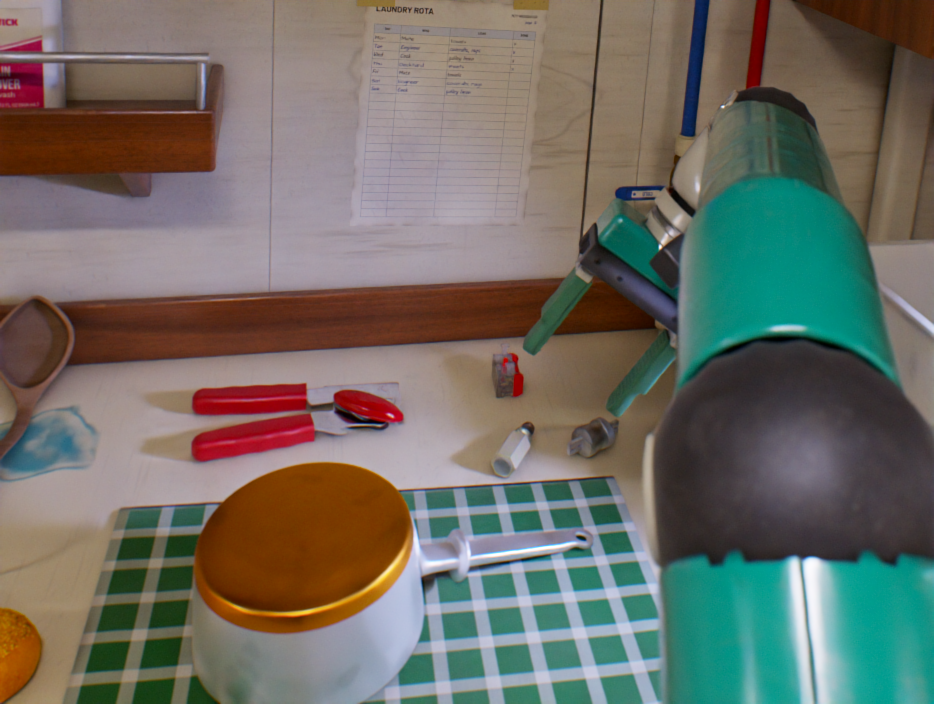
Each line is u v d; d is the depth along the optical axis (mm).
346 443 986
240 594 684
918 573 305
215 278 1109
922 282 1066
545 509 911
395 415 1000
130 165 897
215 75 1011
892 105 1247
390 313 1154
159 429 986
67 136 879
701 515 324
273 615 669
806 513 309
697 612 311
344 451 974
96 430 978
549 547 845
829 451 316
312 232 1124
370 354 1144
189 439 975
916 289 1066
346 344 1149
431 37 1105
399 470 953
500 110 1144
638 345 1206
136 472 924
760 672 291
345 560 713
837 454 316
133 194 1038
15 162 873
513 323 1195
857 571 299
